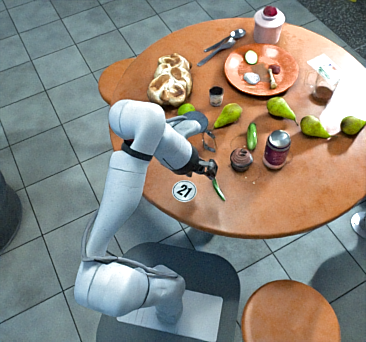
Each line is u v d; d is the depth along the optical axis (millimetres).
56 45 2598
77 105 2314
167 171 1161
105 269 719
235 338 1613
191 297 1401
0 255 1836
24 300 1723
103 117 2259
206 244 1832
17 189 2023
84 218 1923
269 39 1402
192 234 1861
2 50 2590
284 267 1763
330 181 1125
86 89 2379
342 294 1692
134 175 704
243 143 1206
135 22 2697
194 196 1114
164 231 1874
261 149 1192
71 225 1906
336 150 1181
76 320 1671
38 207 1964
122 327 1364
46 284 1757
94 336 1635
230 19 1518
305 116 1189
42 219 1928
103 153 2125
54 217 1932
